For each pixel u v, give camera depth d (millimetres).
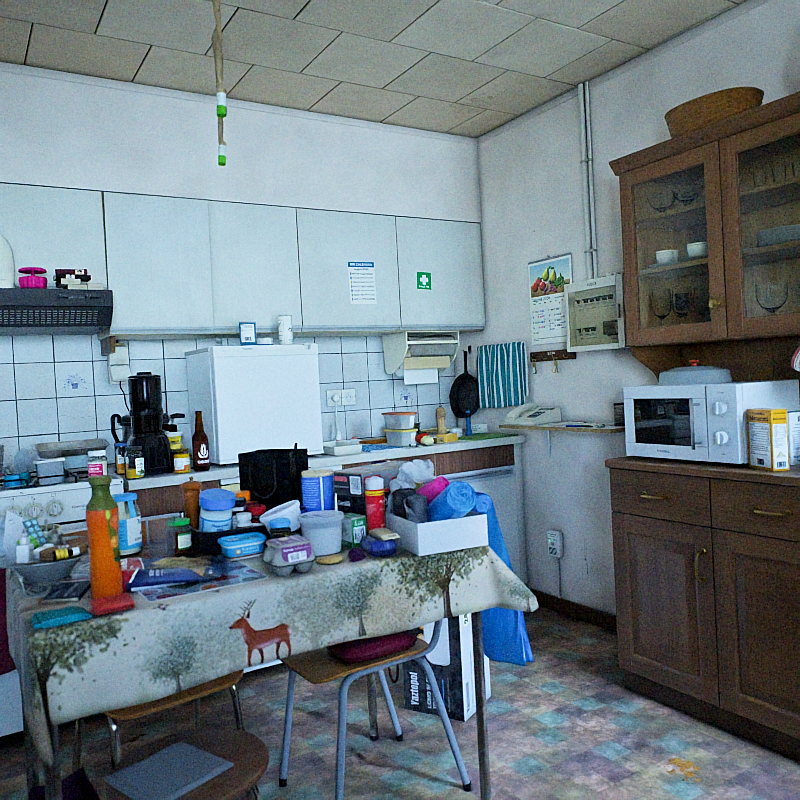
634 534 2634
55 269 2750
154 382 2881
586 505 3435
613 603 3325
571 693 2710
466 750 2340
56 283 2797
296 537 1706
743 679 2291
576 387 3447
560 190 3464
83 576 1735
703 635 2400
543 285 3589
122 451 2862
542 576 3726
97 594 1500
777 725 2196
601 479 3345
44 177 2849
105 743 2517
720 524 2323
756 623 2237
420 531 1764
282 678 2993
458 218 3909
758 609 2229
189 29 2606
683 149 2513
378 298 3641
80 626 1382
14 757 2453
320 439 3239
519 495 3799
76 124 2913
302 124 3433
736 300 2373
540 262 3598
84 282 2921
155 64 2869
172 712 2731
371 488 1893
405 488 1920
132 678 1418
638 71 3041
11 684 2519
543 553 3710
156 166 3076
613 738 2366
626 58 3050
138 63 2853
